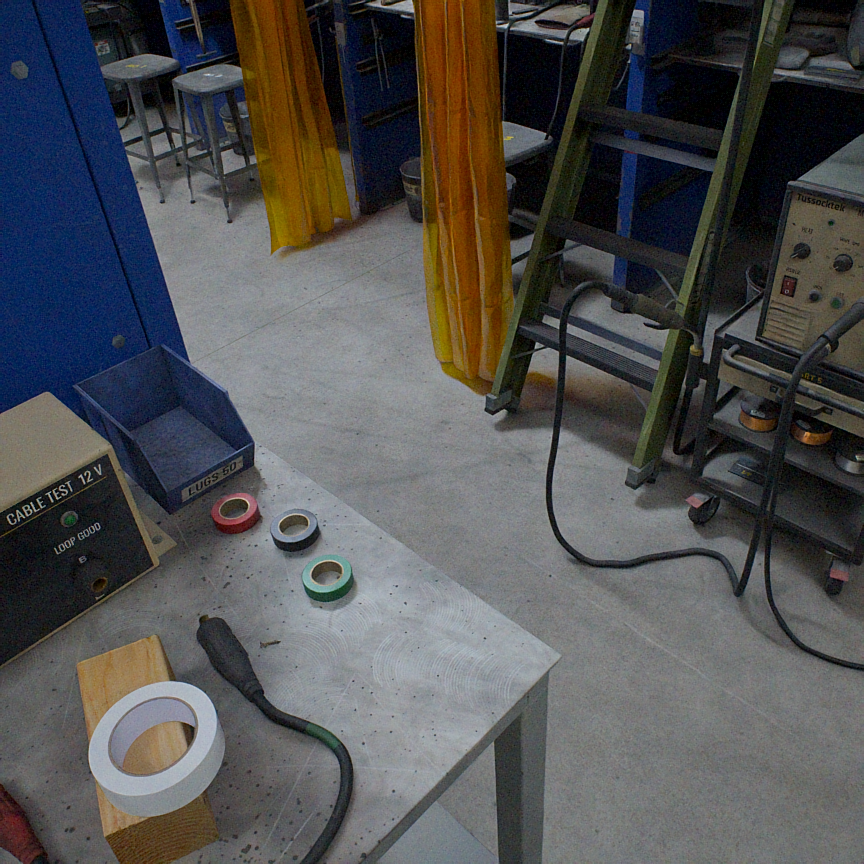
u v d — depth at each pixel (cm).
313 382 294.0
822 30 273.1
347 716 91.1
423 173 394.1
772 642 197.9
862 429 178.8
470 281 342.9
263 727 90.7
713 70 290.8
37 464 94.5
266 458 126.2
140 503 120.1
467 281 343.1
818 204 164.2
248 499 116.5
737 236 357.2
